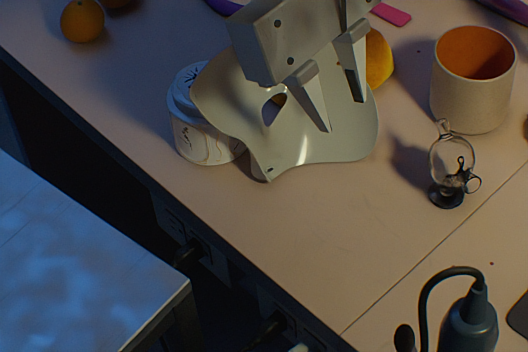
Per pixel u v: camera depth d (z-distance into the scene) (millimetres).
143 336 839
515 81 959
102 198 1540
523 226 840
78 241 897
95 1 1023
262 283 846
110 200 1559
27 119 1318
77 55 1026
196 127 869
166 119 954
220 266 936
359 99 794
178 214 910
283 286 817
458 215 853
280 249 842
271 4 694
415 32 1015
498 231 838
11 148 2114
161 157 922
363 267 824
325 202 873
